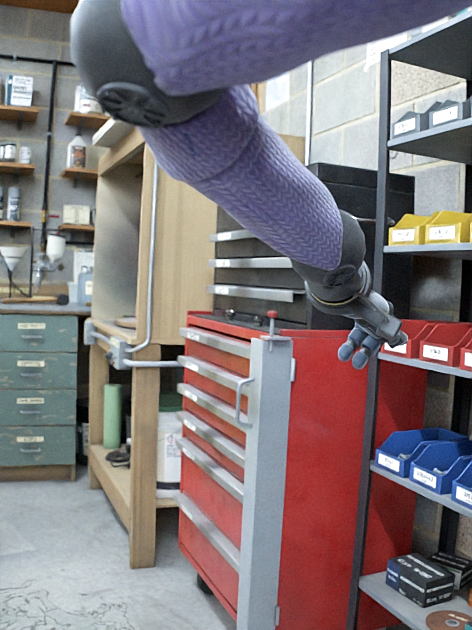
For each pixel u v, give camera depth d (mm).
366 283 614
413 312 1778
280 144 438
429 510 1669
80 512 2734
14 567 2135
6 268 3484
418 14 213
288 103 2554
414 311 1777
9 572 2092
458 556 1476
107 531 2545
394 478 1344
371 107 1989
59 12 3547
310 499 1472
